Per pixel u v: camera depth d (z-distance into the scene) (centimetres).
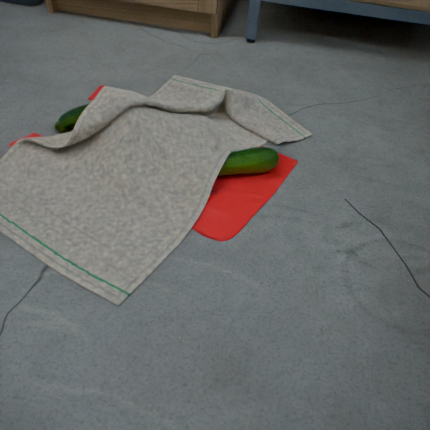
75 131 89.3
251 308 72.2
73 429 57.6
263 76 125.8
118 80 118.9
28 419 58.1
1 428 57.1
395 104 120.0
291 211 88.5
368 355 67.8
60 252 76.9
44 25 138.9
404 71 133.8
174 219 83.4
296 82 124.7
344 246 83.0
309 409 61.5
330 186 94.6
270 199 90.5
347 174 97.8
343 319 71.9
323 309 73.0
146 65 125.6
